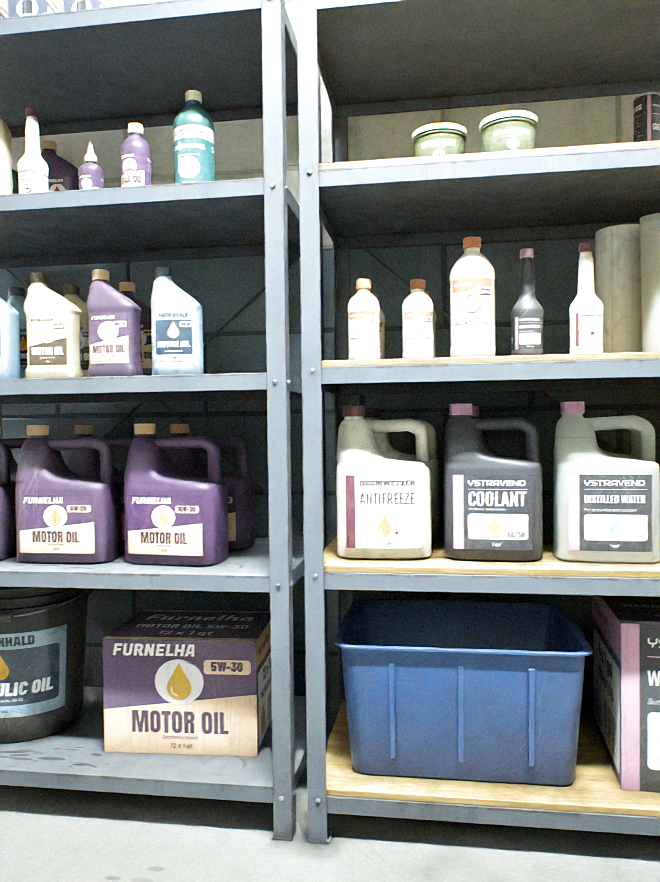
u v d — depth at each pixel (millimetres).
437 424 1738
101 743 1528
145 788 1372
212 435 1824
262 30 1296
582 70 1574
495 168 1246
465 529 1333
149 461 1447
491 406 1698
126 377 1356
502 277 1707
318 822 1319
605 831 1247
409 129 1730
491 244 1709
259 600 1817
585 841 1317
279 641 1321
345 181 1285
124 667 1480
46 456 1486
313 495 1304
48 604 1540
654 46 1478
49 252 1821
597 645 1556
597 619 1555
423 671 1336
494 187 1390
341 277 1745
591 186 1391
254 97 1709
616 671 1349
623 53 1504
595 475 1294
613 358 1228
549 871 1229
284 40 1321
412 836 1339
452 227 1666
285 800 1327
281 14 1296
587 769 1386
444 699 1335
